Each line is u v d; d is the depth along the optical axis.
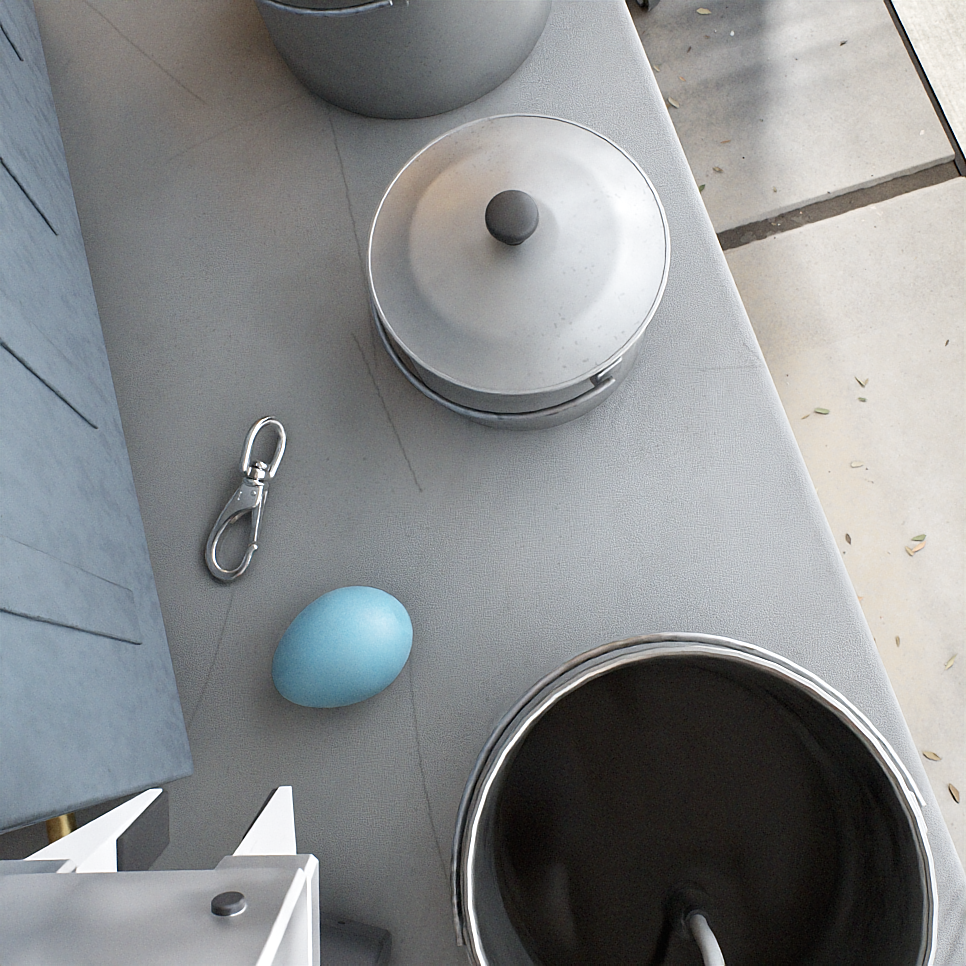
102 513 0.375
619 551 0.496
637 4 1.405
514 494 0.507
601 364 0.427
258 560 0.511
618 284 0.427
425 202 0.441
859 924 0.394
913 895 0.346
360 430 0.522
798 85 1.358
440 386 0.477
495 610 0.495
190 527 0.518
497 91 0.562
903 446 1.233
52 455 0.331
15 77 0.424
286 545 0.512
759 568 0.488
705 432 0.506
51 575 0.292
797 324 1.281
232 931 0.154
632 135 0.548
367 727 0.487
